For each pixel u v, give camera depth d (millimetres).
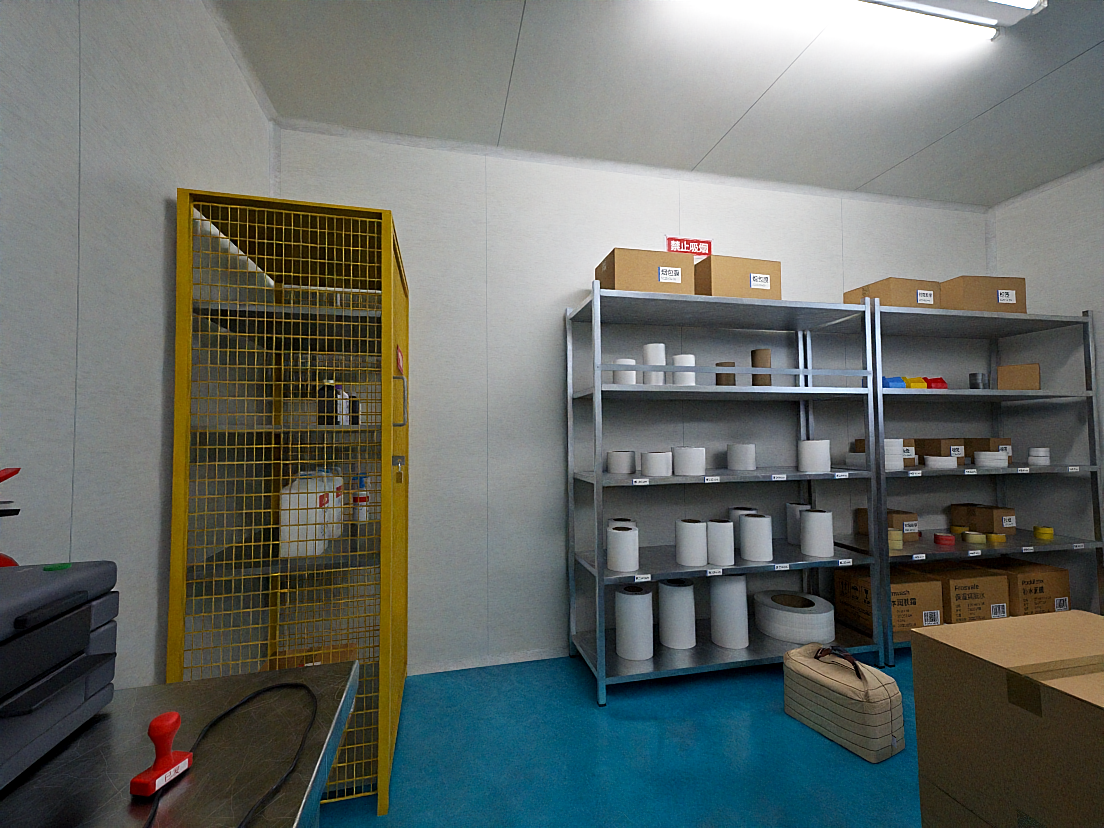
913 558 2492
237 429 1490
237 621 1960
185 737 537
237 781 467
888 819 1493
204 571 1443
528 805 1544
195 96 1645
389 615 1541
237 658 1965
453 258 2547
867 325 2489
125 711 592
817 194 3092
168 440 1462
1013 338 3263
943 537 2699
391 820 1495
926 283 2744
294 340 1973
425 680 2328
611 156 2690
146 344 1356
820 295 3070
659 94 2213
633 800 1561
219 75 1825
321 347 2128
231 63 1931
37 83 1014
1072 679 850
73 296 1096
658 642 2445
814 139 2570
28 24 998
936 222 3304
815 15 1823
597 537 2112
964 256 3348
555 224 2684
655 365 2205
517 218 2635
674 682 2287
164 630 1450
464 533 2502
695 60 2020
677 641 2371
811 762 1740
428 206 2528
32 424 988
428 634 2442
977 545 2692
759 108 2320
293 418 2294
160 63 1447
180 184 1540
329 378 2383
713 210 2917
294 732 540
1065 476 3005
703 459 2320
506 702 2128
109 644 594
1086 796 789
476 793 1598
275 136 2367
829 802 1556
